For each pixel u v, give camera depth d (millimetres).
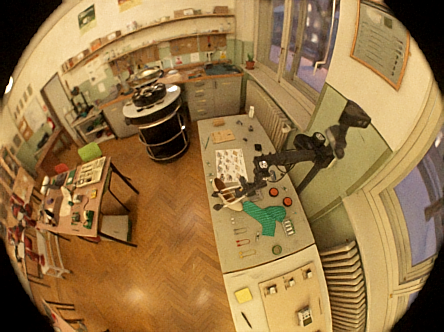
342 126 372
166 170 1945
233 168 1056
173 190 1767
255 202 903
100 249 1250
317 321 389
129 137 2415
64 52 791
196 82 1911
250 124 1344
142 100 1268
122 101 1791
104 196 1701
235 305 550
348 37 313
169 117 1349
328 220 1017
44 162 1299
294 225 800
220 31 1671
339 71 510
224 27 1682
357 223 566
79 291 768
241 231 802
